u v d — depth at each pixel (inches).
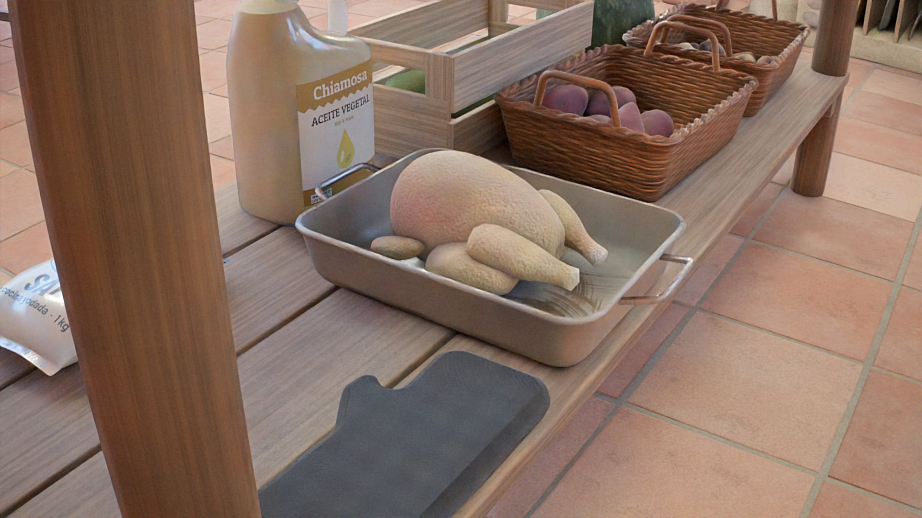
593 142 42.61
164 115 12.20
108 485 26.19
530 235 33.90
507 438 27.19
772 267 58.99
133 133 11.95
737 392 47.19
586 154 43.33
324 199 37.96
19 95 89.38
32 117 11.98
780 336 52.00
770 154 49.61
